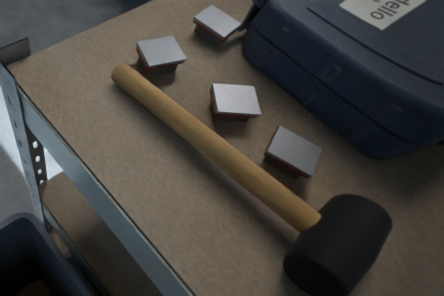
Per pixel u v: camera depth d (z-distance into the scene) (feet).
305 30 1.124
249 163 0.994
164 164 1.089
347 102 1.123
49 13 5.290
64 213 2.136
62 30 5.135
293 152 1.077
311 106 1.241
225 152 1.014
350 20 1.162
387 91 1.030
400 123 1.042
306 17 1.148
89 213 2.153
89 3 5.513
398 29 1.153
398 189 1.138
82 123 1.134
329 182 1.123
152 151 1.109
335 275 0.796
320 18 1.153
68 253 3.100
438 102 0.996
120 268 2.006
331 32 1.121
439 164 1.205
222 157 1.017
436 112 0.988
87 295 1.791
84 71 1.250
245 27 1.371
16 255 2.400
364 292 0.953
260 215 1.036
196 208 1.024
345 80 1.096
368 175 1.154
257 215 1.035
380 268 0.993
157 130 1.153
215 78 1.304
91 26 5.249
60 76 1.225
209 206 1.032
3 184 3.804
